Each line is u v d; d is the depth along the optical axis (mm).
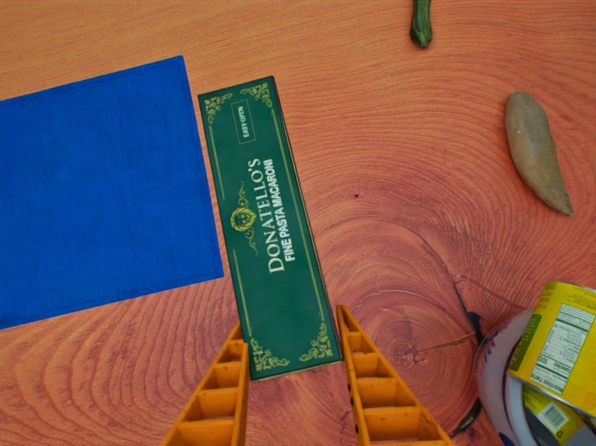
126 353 594
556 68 635
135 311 604
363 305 587
